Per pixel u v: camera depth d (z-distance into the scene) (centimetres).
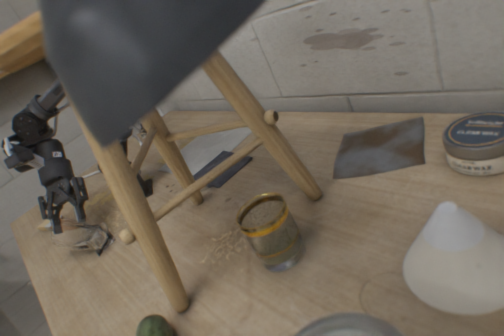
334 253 53.0
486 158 50.8
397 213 54.0
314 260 53.5
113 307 65.0
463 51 62.3
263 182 77.6
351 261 50.5
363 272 48.1
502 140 49.7
